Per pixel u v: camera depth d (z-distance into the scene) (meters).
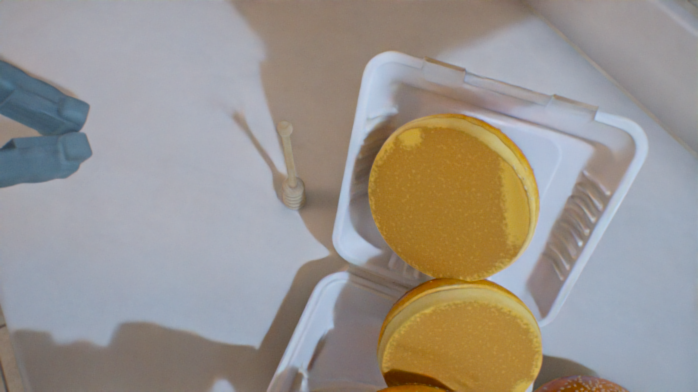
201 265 0.476
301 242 0.488
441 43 0.617
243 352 0.437
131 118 0.559
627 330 0.449
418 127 0.330
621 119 0.309
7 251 0.481
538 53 0.610
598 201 0.345
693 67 0.502
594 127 0.322
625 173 0.325
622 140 0.321
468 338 0.353
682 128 0.540
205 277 0.470
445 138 0.323
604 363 0.435
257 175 0.524
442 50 0.612
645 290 0.467
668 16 0.502
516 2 0.654
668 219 0.503
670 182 0.524
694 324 0.452
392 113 0.377
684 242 0.491
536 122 0.338
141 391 0.421
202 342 0.441
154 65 0.597
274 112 0.564
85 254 0.480
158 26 0.628
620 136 0.319
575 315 0.455
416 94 0.368
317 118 0.560
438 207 0.343
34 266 0.474
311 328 0.418
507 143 0.317
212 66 0.597
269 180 0.521
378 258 0.433
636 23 0.534
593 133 0.327
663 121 0.556
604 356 0.438
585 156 0.350
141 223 0.496
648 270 0.476
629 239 0.492
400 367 0.365
